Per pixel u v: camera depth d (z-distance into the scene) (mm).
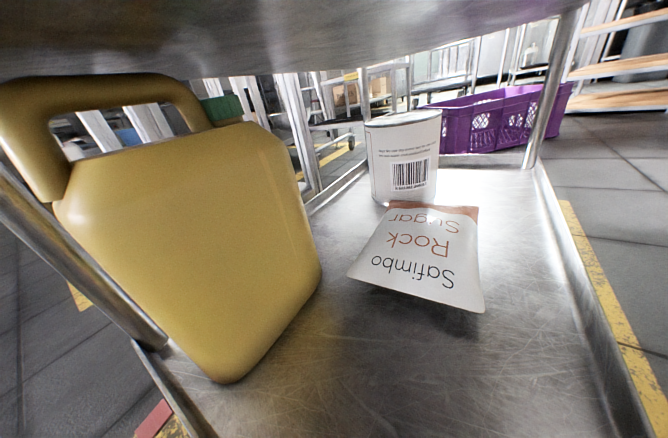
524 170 514
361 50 329
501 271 281
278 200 226
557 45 404
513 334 215
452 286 237
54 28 100
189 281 164
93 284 216
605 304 380
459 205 379
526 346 204
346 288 304
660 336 327
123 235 132
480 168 569
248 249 202
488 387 184
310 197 740
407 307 262
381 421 177
